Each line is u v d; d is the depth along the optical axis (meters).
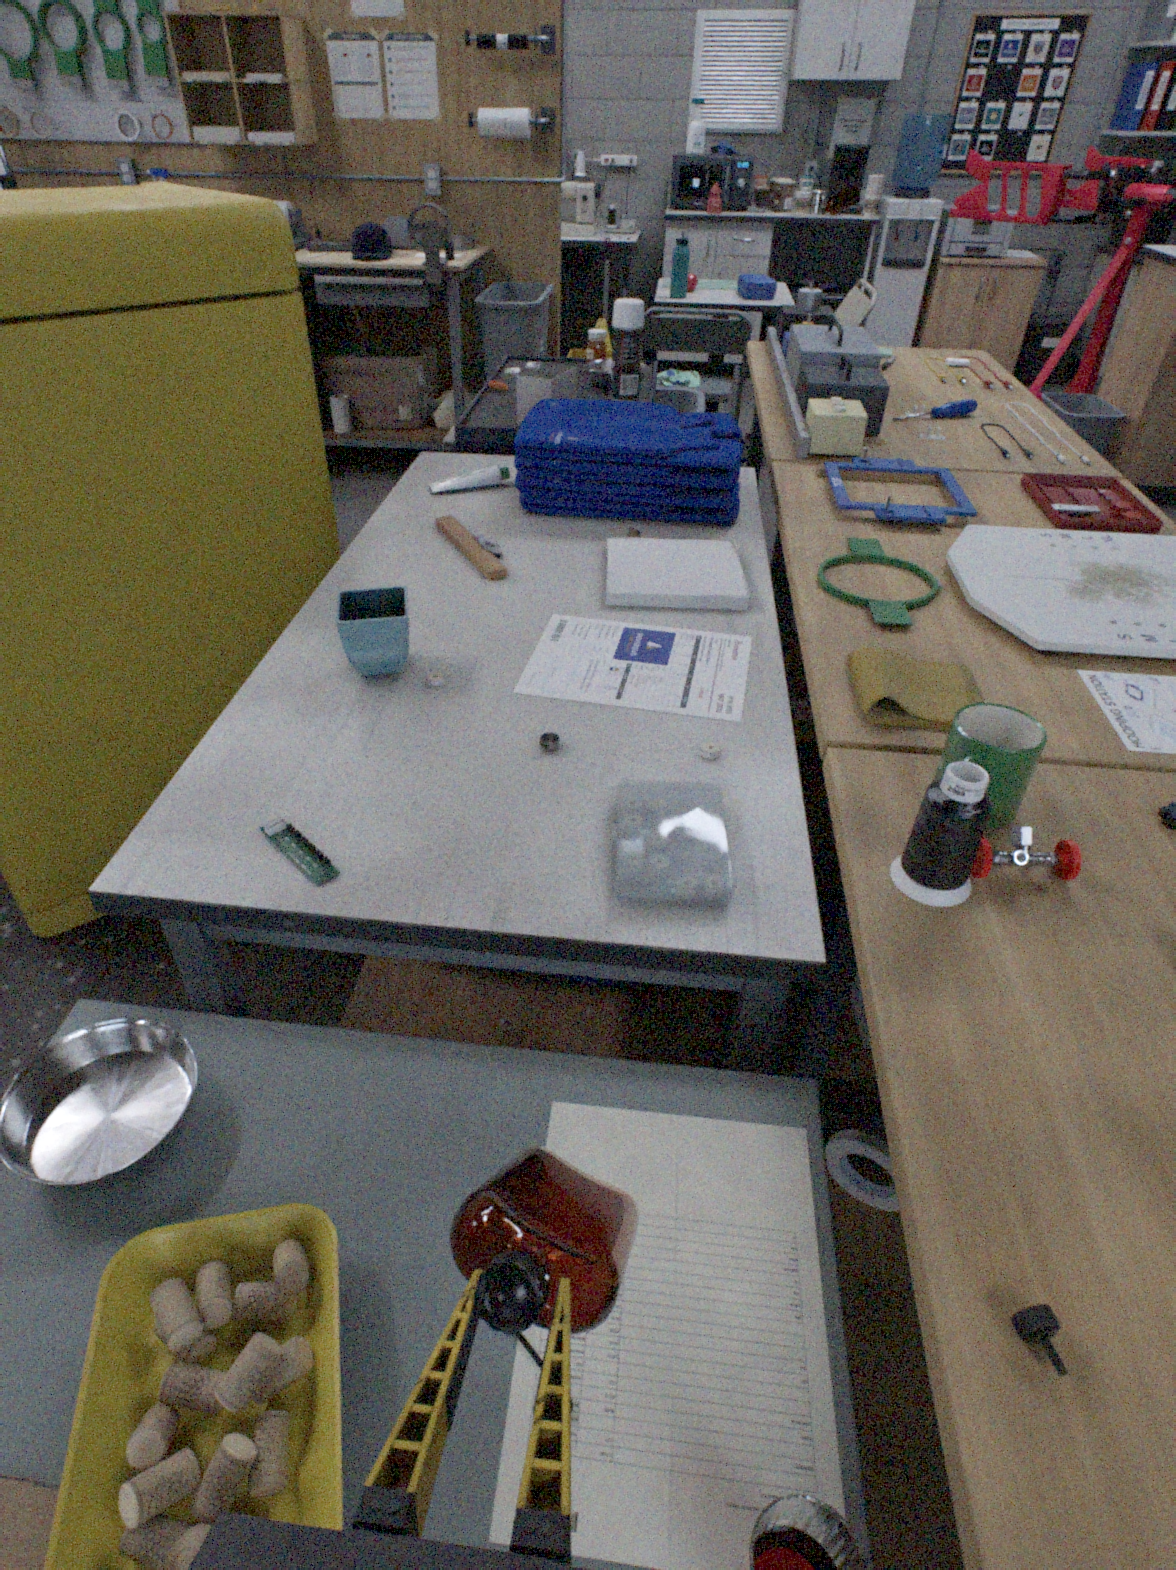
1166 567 1.291
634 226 5.615
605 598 1.334
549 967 0.880
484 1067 0.789
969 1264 0.542
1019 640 1.163
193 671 1.826
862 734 0.989
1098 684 1.077
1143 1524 0.444
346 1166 0.714
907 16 4.798
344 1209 0.686
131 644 1.724
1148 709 1.035
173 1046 0.769
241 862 0.876
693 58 5.257
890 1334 1.132
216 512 1.699
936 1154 0.598
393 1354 0.607
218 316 1.540
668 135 5.492
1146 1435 0.474
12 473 1.472
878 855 0.833
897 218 5.216
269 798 0.955
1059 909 0.780
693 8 5.124
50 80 3.876
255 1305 0.607
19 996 1.812
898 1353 1.115
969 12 5.003
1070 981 0.716
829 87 5.264
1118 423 4.010
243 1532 0.269
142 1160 0.683
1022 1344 0.507
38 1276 0.644
